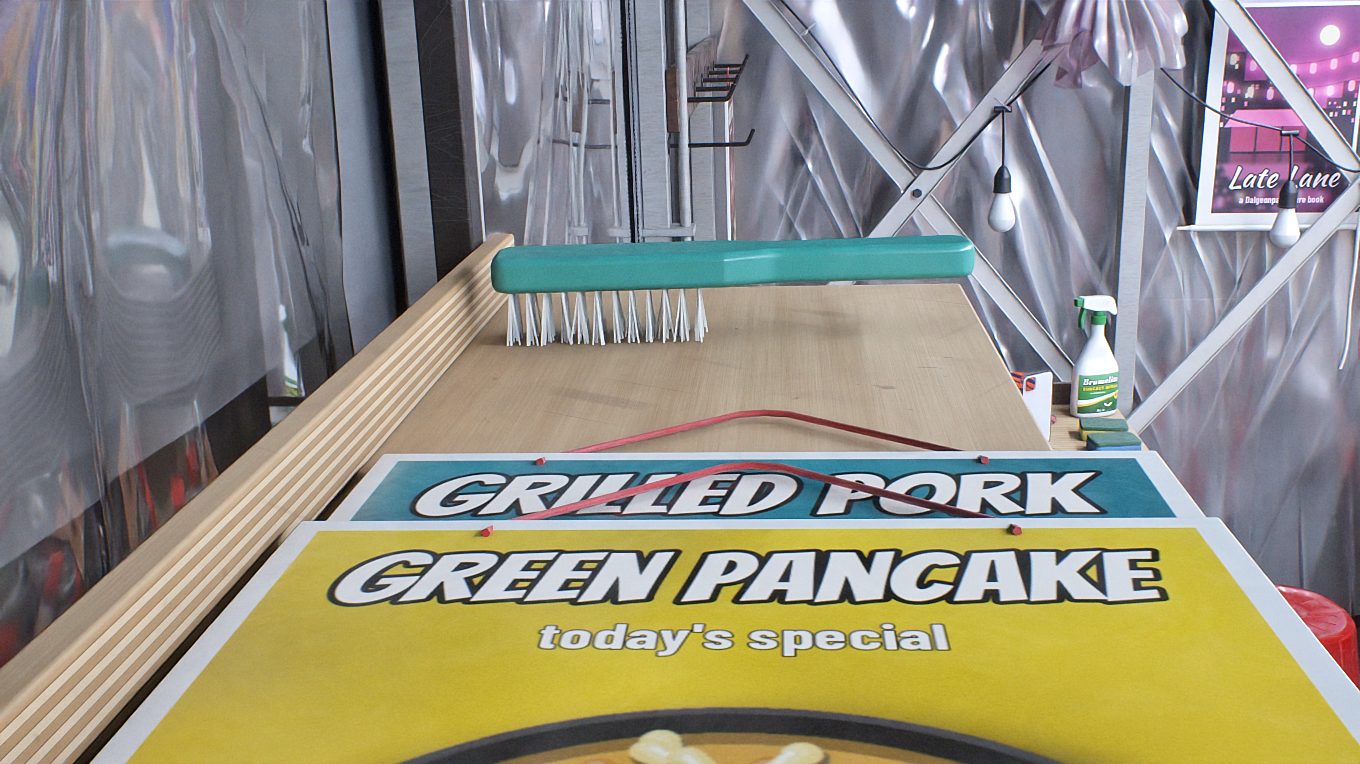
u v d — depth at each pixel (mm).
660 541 355
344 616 319
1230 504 3551
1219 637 295
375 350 482
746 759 255
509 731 267
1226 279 3399
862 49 4383
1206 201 3048
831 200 4530
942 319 620
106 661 280
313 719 274
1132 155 2977
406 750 262
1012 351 3490
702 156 3044
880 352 570
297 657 300
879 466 421
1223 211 3053
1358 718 262
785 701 275
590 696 279
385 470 432
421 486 417
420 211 742
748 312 645
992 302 3457
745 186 4536
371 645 304
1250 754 251
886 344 582
